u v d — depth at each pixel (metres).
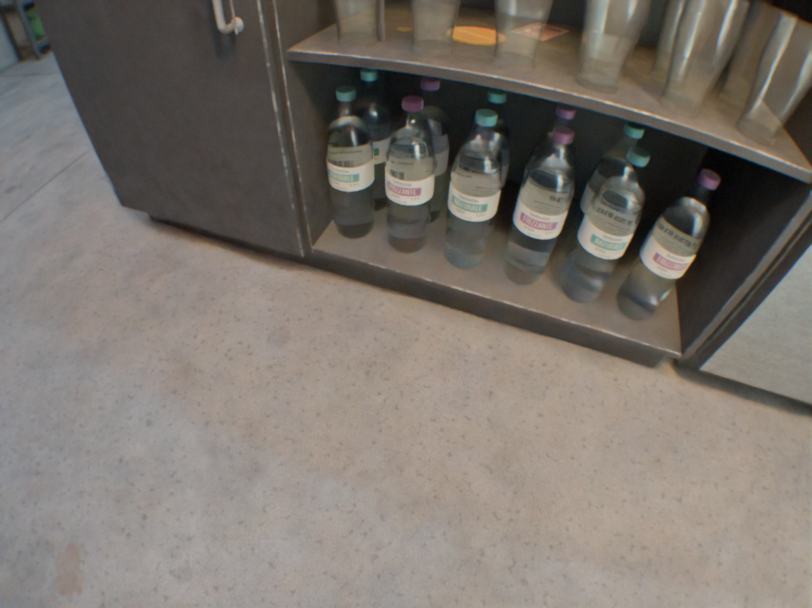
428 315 0.931
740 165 0.625
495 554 0.610
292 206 0.798
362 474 0.705
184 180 0.861
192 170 0.827
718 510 0.619
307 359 0.859
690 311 0.726
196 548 0.609
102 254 1.071
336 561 0.607
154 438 0.735
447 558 0.609
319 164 0.820
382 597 0.570
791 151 0.437
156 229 1.134
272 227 0.867
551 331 0.875
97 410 0.767
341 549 0.620
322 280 0.999
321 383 0.823
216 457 0.718
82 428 0.738
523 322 0.888
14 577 0.531
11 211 1.238
